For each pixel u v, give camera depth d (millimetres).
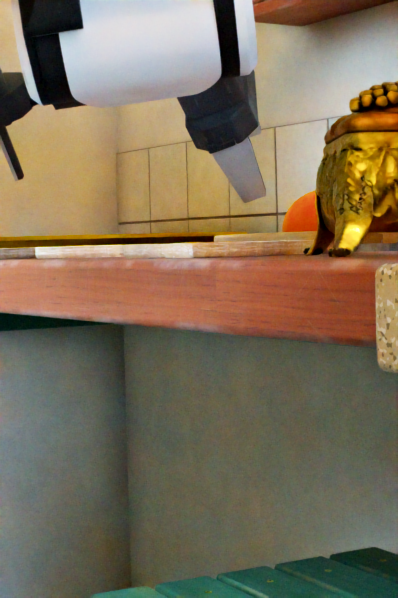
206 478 1567
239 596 993
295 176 1360
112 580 1747
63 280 817
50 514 1695
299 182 1354
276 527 1434
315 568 1073
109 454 1740
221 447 1532
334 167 619
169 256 774
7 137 1039
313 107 1337
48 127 1681
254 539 1476
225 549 1534
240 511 1500
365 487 1286
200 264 666
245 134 970
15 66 1654
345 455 1314
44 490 1690
